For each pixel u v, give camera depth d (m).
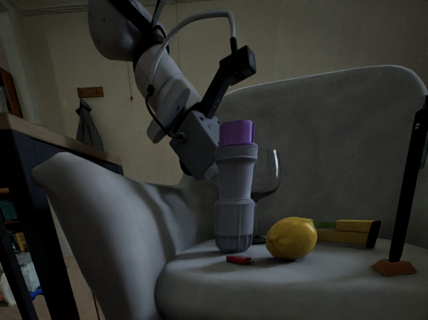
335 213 0.545
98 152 0.424
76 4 2.296
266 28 2.337
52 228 0.323
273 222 0.584
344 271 0.262
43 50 2.466
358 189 0.520
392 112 0.474
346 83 0.503
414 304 0.200
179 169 2.879
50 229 0.320
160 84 0.380
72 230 0.218
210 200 0.578
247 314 0.225
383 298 0.207
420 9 2.246
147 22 0.370
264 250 0.379
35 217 0.298
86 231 0.214
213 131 0.393
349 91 0.501
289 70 2.462
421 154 0.204
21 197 0.290
